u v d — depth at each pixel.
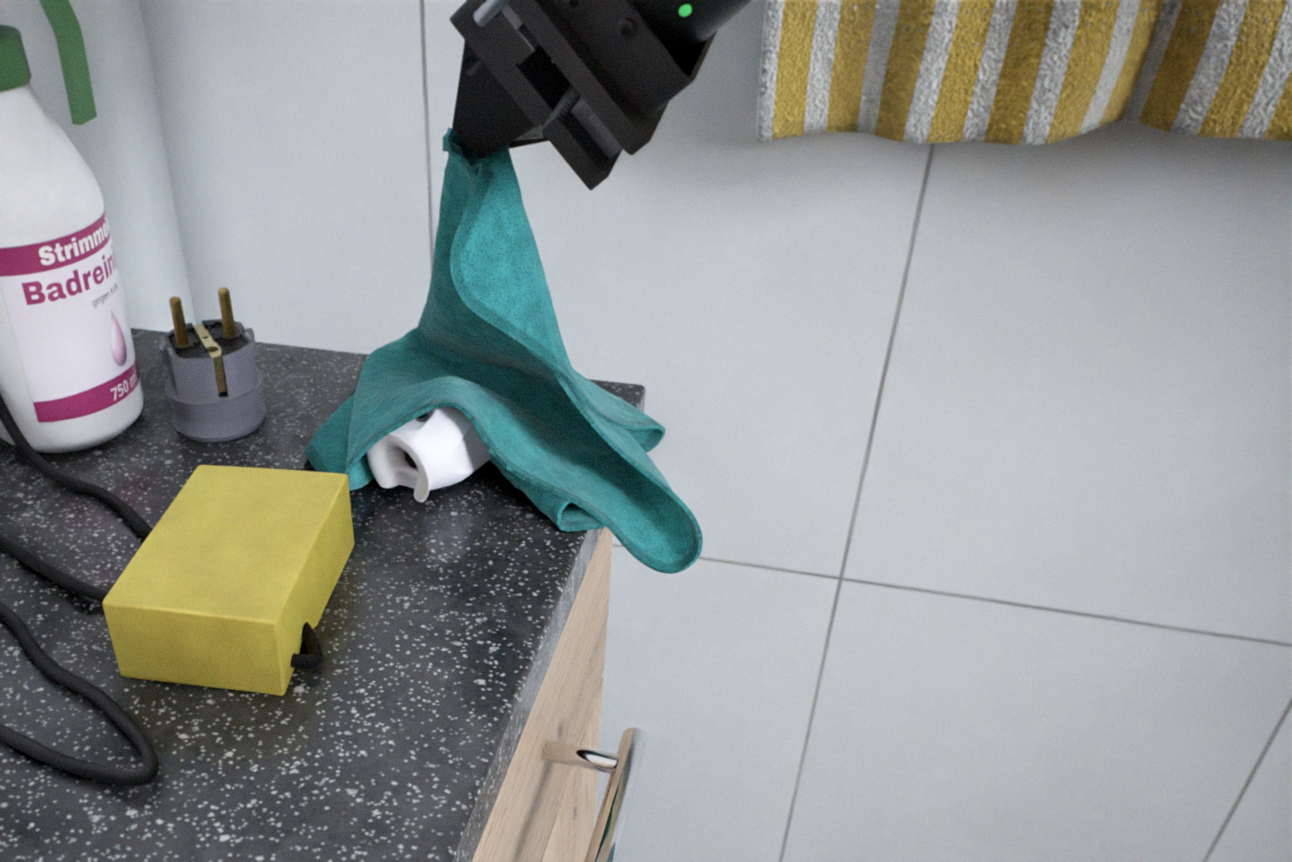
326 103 0.770
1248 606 0.780
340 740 0.401
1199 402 0.714
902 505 0.813
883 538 0.833
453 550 0.486
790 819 1.019
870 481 0.810
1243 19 0.525
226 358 0.539
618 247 0.767
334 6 0.732
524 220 0.458
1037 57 0.552
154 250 0.834
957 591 0.840
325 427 0.555
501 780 0.412
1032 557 0.807
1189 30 0.539
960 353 0.740
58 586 0.477
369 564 0.481
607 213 0.756
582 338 0.813
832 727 0.946
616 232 0.762
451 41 0.723
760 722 0.966
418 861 0.359
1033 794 0.924
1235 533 0.754
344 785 0.385
